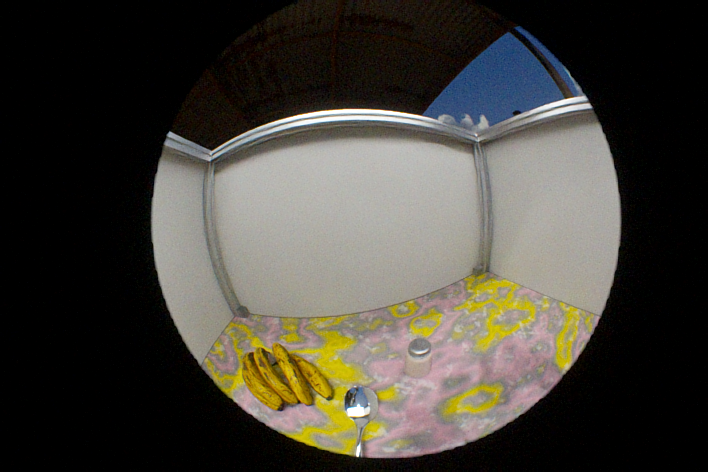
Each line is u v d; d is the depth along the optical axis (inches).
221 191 8.75
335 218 13.77
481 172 17.98
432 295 17.31
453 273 18.96
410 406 3.20
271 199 11.53
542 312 6.09
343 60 31.45
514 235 14.57
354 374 6.44
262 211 11.27
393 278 16.13
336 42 18.21
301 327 11.37
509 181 14.39
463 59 26.23
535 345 3.34
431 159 16.31
